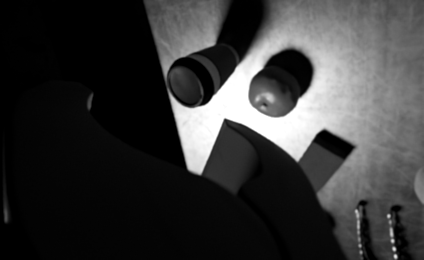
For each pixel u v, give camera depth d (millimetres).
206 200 53
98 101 2230
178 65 317
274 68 315
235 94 405
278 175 69
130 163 59
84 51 2053
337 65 279
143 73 1974
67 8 1968
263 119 387
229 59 345
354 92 276
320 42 284
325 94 304
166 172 59
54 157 54
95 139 65
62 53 2165
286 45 317
